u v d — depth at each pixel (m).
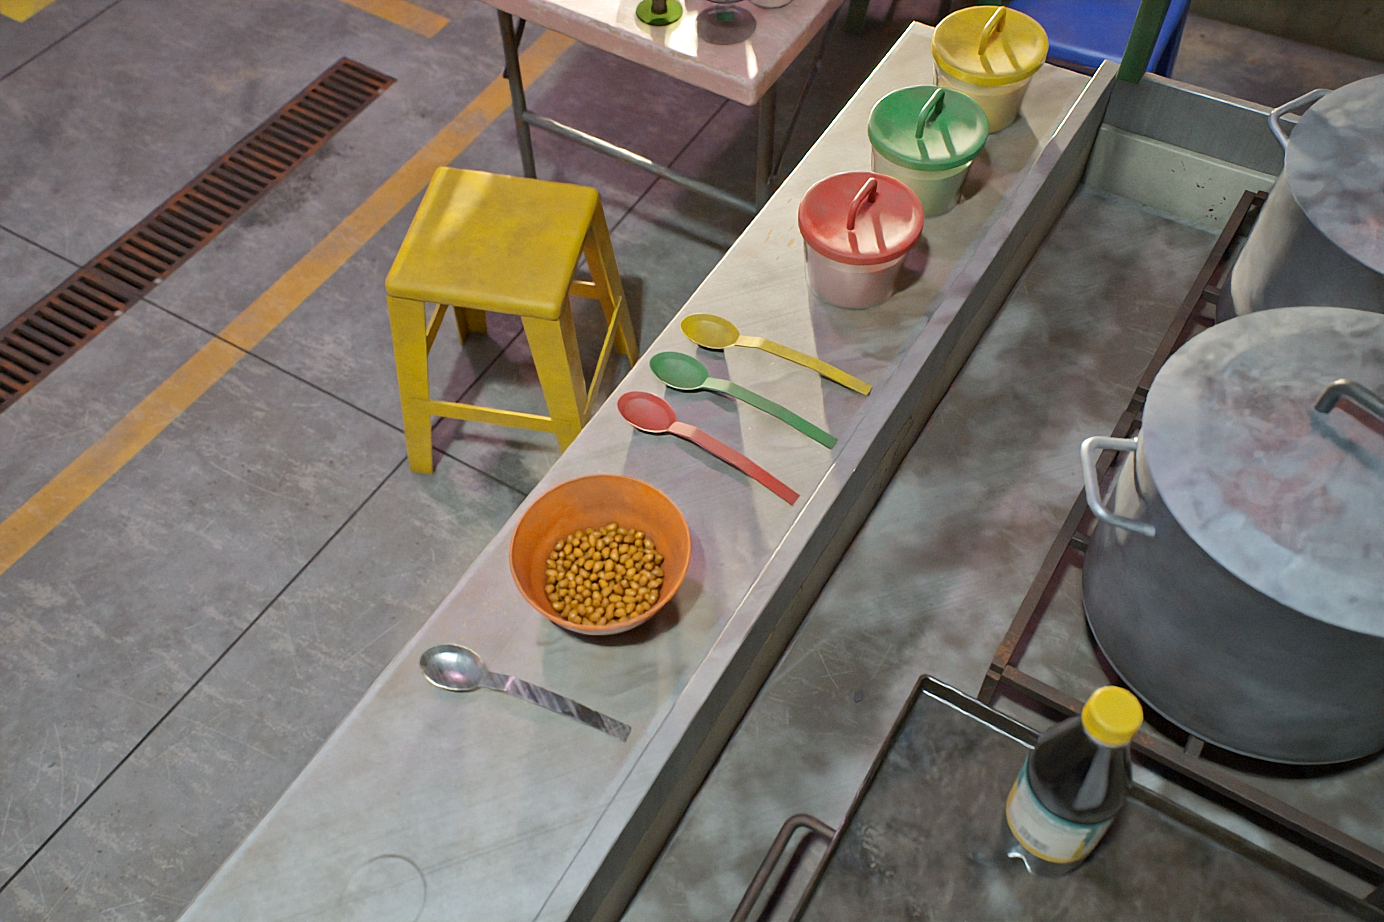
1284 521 0.879
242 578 2.151
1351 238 1.073
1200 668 0.968
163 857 1.879
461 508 2.225
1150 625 0.990
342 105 2.900
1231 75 2.859
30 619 2.115
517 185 2.048
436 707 1.014
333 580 2.144
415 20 3.051
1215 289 1.323
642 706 1.011
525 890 0.929
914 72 1.470
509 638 1.049
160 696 2.028
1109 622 1.049
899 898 0.961
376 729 1.005
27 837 1.904
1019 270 1.434
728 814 1.087
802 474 1.141
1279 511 0.883
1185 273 1.447
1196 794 1.092
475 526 2.202
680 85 2.898
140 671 2.054
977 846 0.983
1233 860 0.976
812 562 1.123
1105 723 0.791
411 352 2.034
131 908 1.839
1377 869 0.983
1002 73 1.332
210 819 1.909
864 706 1.142
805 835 1.075
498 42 2.999
